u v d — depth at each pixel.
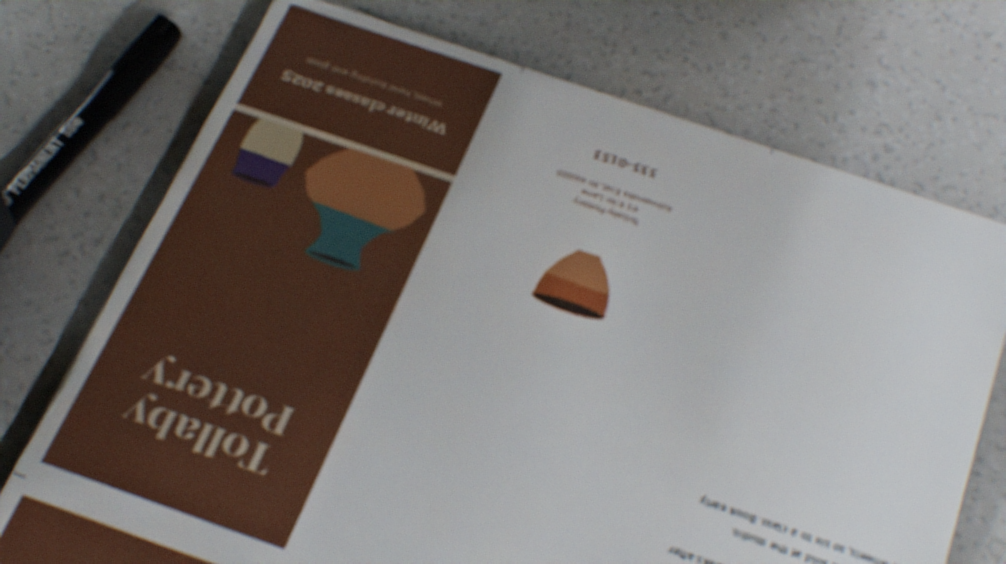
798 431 0.689
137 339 0.686
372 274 0.708
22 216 0.715
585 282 0.714
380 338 0.695
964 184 0.766
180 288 0.699
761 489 0.676
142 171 0.738
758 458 0.682
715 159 0.747
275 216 0.718
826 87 0.785
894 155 0.771
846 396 0.698
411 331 0.697
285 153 0.732
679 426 0.686
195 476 0.661
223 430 0.671
